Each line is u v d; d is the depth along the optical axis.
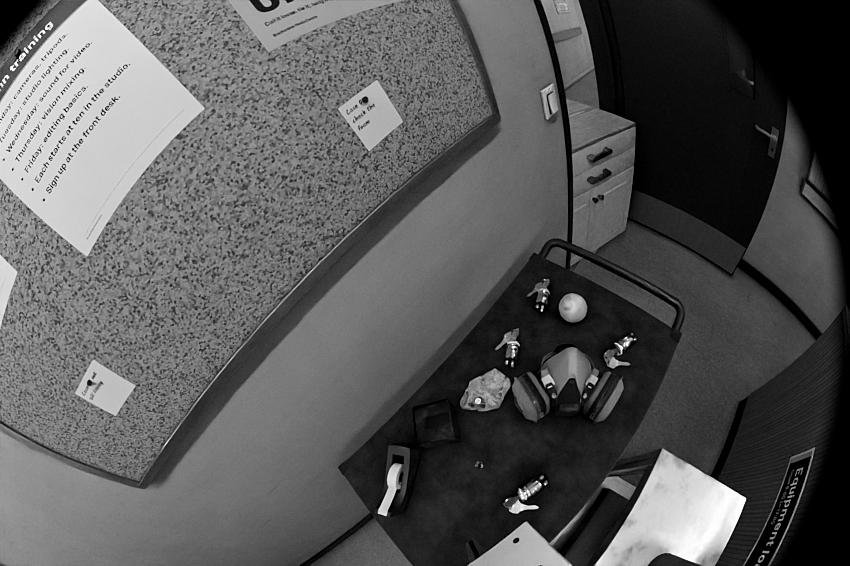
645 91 0.620
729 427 0.546
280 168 0.290
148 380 0.305
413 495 0.527
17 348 0.146
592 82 2.471
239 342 0.375
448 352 0.780
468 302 0.711
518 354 0.563
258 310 0.370
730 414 0.568
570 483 0.396
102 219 0.188
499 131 0.470
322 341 0.487
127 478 0.332
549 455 0.445
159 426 0.344
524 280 0.665
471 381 0.592
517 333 0.585
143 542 0.429
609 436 0.399
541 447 0.461
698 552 0.171
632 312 0.480
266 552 0.838
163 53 0.133
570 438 0.440
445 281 0.608
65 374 0.212
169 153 0.205
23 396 0.162
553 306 0.593
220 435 0.447
